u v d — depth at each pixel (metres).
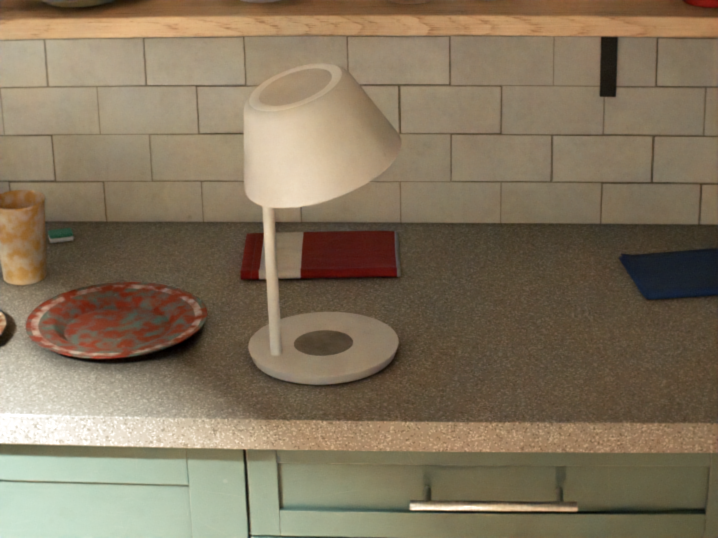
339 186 1.990
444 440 2.009
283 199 2.005
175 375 2.125
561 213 2.574
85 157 2.584
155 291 2.325
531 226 2.570
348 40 2.491
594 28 2.186
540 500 2.088
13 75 2.540
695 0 2.217
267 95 2.029
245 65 2.514
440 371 2.123
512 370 2.121
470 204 2.577
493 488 2.085
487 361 2.146
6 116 2.566
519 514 2.088
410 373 2.119
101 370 2.141
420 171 2.562
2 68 2.537
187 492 2.113
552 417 2.004
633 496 2.079
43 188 2.608
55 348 2.158
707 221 2.565
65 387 2.098
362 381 2.101
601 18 2.181
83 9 2.264
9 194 2.409
